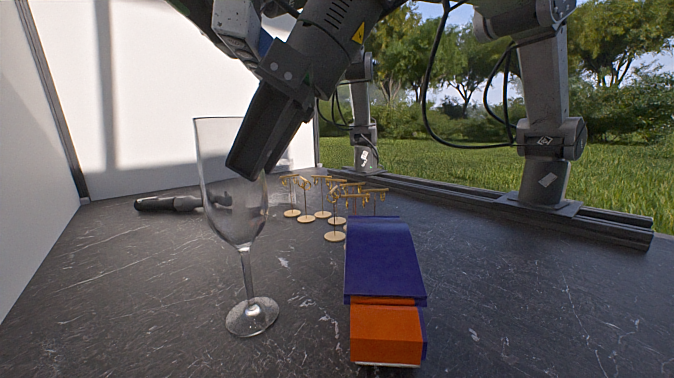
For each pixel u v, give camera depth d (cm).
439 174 453.6
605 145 787.3
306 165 121.5
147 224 55.1
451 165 567.0
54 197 52.5
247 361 22.3
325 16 18.7
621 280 32.0
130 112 76.4
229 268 37.1
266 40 20.2
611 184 322.4
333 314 27.6
